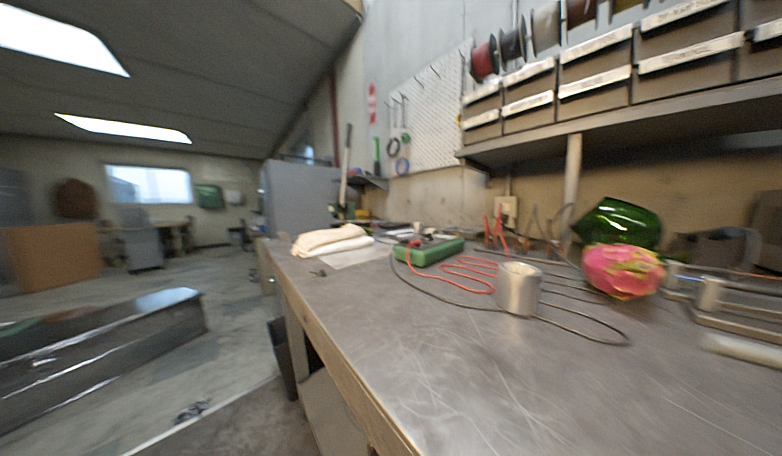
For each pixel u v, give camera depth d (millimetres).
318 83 1799
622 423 89
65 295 1781
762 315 156
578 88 309
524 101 372
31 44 1052
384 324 183
